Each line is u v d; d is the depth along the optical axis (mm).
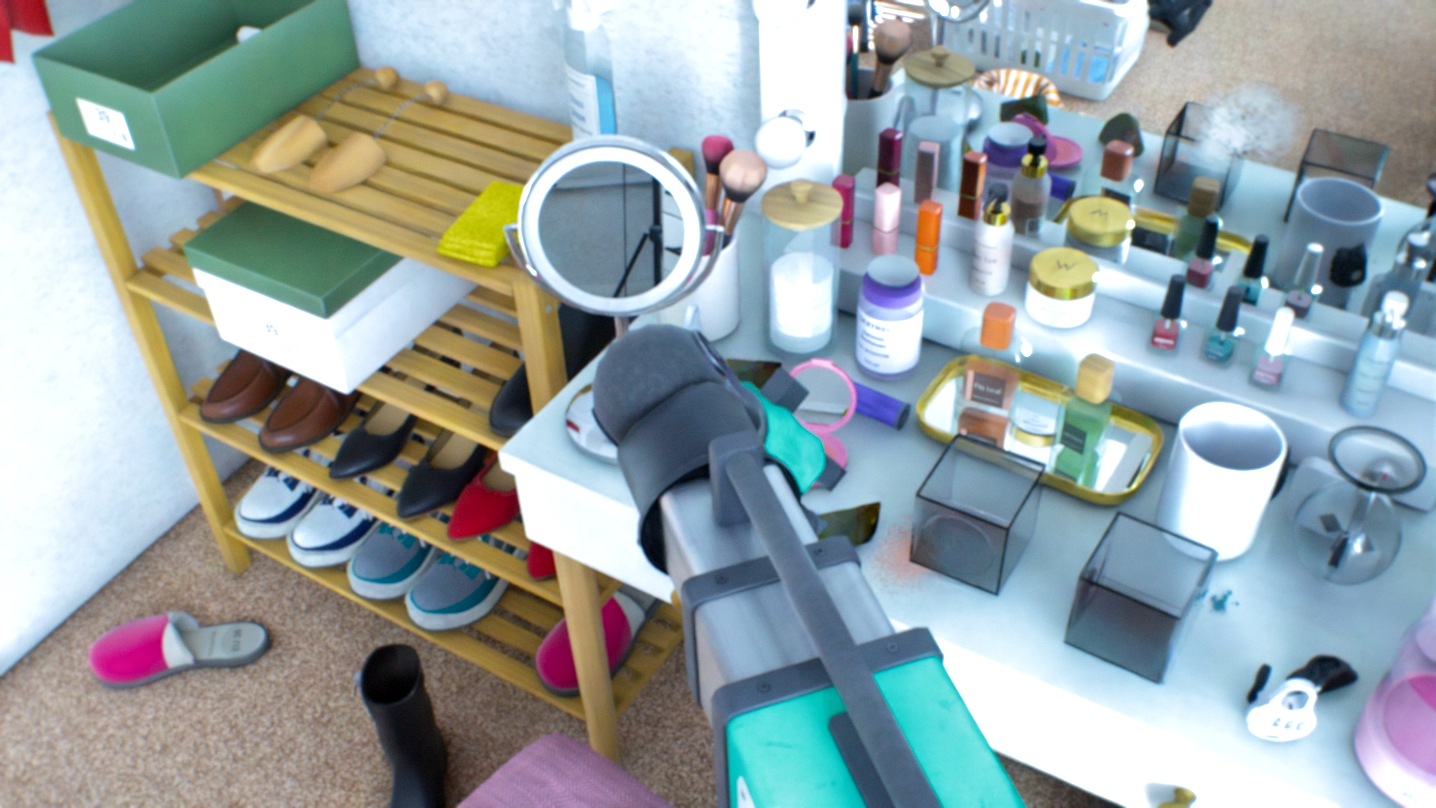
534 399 1365
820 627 518
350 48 1591
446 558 1875
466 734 1860
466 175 1428
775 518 560
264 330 1534
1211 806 985
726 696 528
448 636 1848
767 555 593
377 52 1632
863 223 1324
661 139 1476
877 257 1189
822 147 1295
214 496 1975
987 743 513
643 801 1265
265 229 1523
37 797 1786
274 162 1443
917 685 532
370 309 1500
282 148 1449
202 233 1521
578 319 1492
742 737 517
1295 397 1124
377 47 1626
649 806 1261
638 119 1475
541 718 1878
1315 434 1105
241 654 1944
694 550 609
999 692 1034
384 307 1526
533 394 1360
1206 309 1180
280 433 1773
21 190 1705
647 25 1388
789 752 510
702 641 578
